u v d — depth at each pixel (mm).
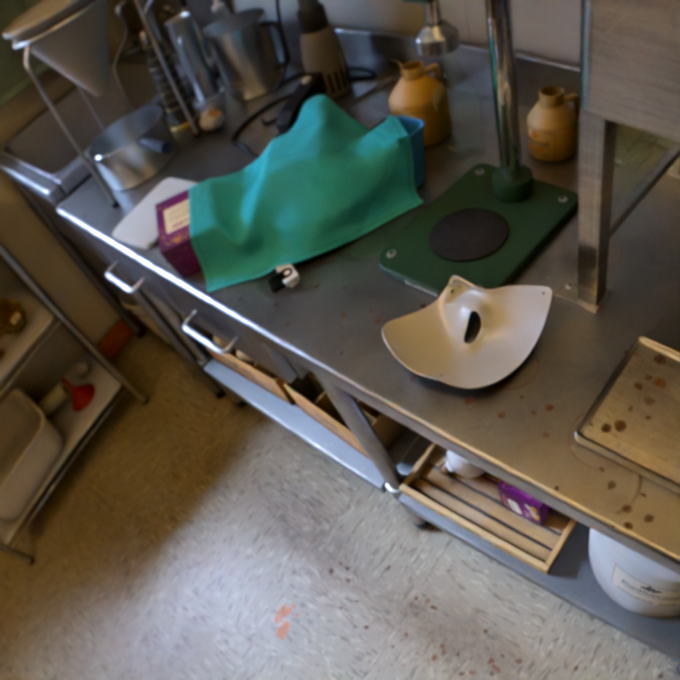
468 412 616
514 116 638
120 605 1305
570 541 1190
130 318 1646
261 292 695
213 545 1405
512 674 1299
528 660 1316
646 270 714
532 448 599
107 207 809
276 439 1556
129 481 1478
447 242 706
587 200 543
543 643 1335
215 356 1343
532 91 859
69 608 1283
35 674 1180
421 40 453
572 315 678
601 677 1302
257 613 1330
